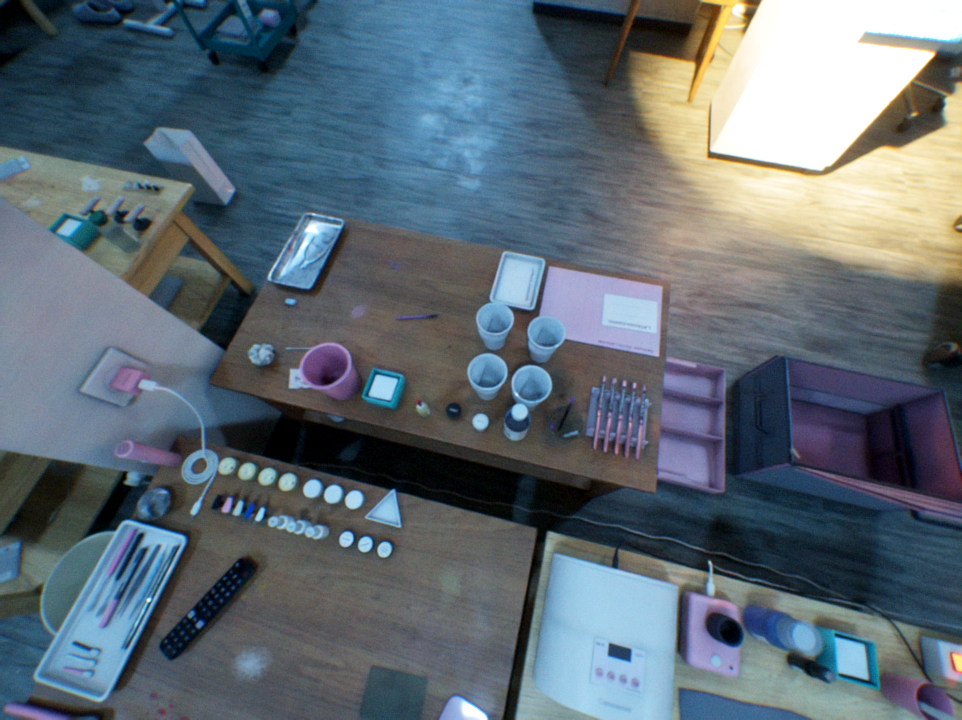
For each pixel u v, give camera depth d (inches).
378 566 28.50
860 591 43.64
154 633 26.77
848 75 54.67
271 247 62.05
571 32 86.13
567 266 39.27
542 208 65.72
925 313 58.10
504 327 34.87
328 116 74.52
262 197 66.23
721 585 28.18
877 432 48.90
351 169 69.00
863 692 25.77
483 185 67.71
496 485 47.87
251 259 61.09
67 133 72.14
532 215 65.09
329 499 29.64
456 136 72.57
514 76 79.80
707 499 47.41
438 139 72.22
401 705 25.32
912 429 44.88
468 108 75.74
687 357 54.94
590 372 34.71
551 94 77.61
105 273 25.01
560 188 67.56
